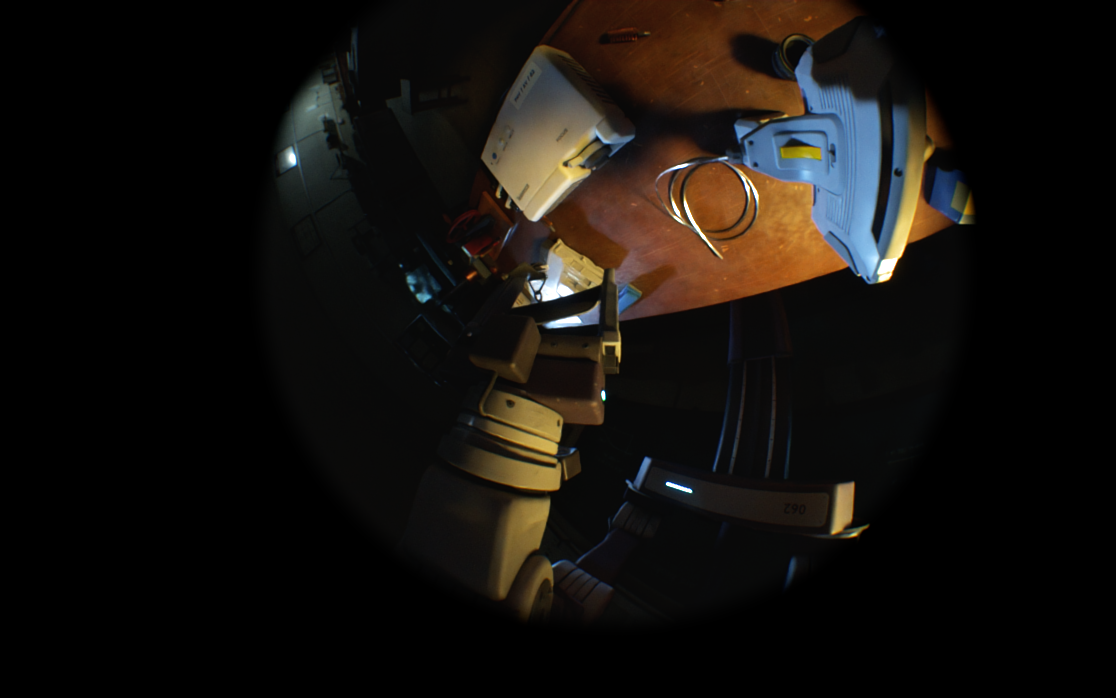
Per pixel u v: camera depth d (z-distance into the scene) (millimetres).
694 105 221
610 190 387
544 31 643
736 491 149
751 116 192
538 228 556
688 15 118
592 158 277
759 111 181
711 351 1538
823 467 315
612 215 425
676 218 352
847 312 791
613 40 175
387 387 1483
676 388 1464
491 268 887
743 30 105
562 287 636
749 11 78
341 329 1127
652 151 301
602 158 293
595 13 149
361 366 1216
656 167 318
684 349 1766
